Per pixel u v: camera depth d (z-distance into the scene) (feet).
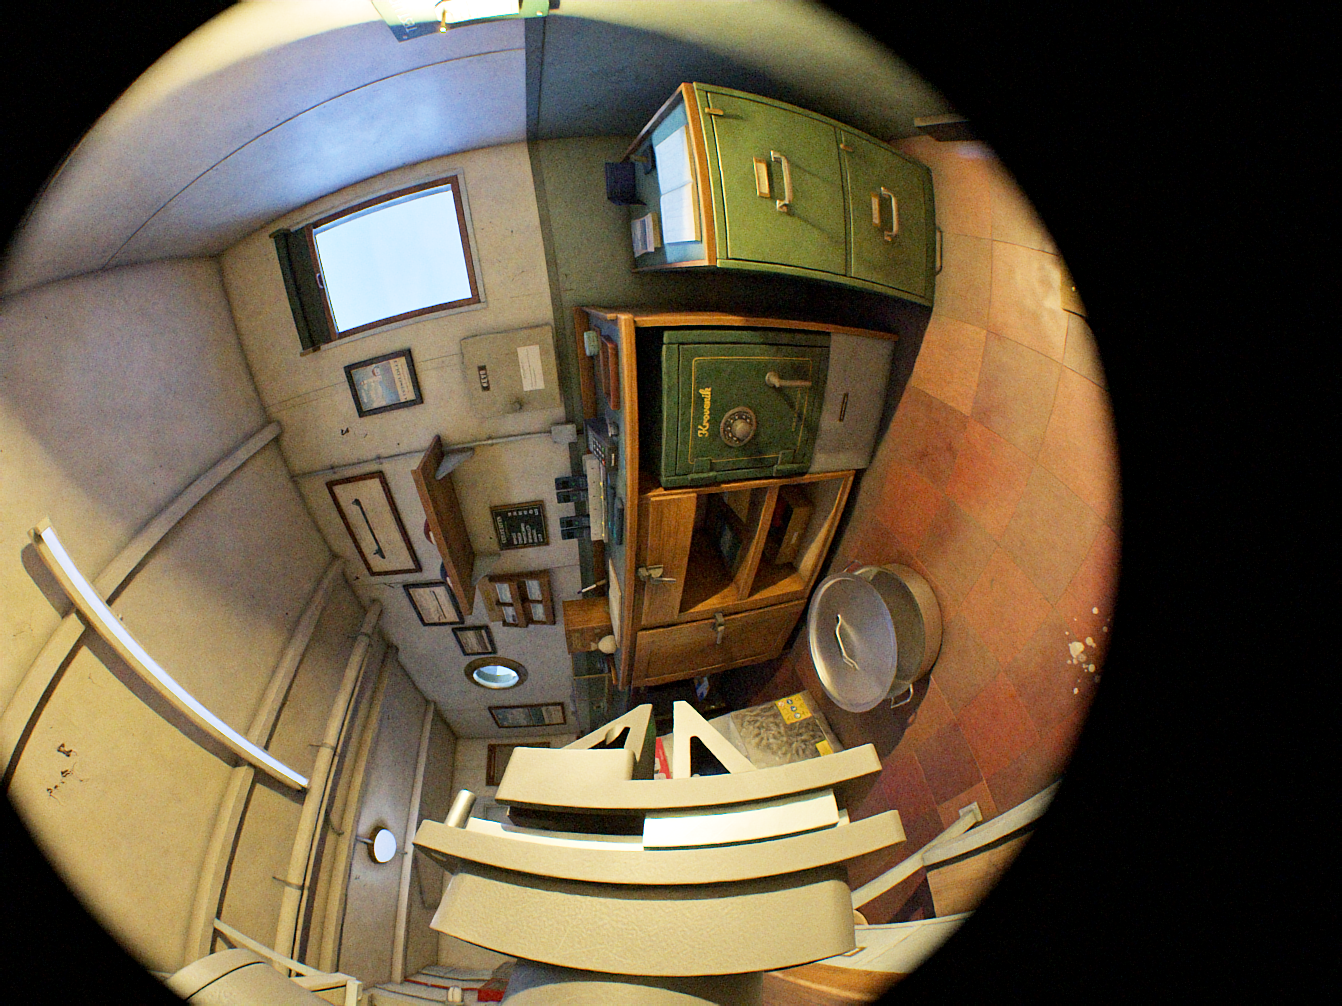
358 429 4.415
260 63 0.511
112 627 1.535
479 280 3.418
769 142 1.192
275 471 4.395
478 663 7.315
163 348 2.369
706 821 0.172
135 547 2.021
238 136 1.023
